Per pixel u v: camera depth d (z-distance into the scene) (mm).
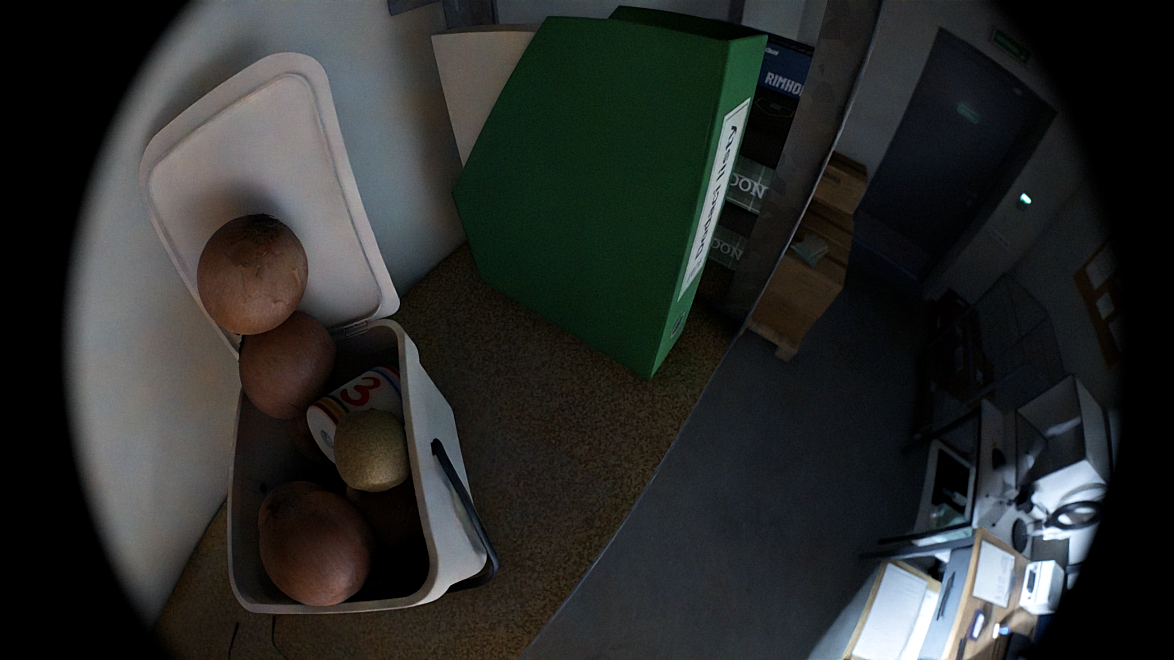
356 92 244
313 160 158
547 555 280
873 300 2346
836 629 1211
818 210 1837
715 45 111
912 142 1791
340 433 164
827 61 163
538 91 181
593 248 266
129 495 143
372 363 264
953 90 1272
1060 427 744
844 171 1683
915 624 995
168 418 191
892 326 2212
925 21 986
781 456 1749
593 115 175
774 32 1206
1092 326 656
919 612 1025
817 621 1254
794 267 1625
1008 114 1037
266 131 134
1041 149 884
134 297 134
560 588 265
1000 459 880
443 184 409
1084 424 492
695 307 422
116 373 127
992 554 635
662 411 353
